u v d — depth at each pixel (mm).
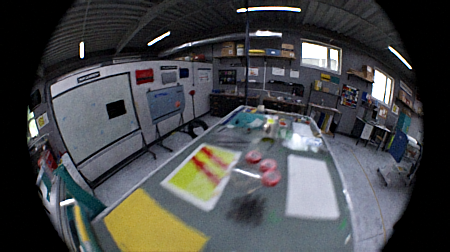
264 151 1066
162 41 4254
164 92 2274
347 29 1263
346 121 2778
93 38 1253
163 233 377
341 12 772
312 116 3169
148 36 3256
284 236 373
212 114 4522
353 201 888
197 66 3585
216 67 4331
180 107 2827
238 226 464
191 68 3358
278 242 350
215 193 651
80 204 186
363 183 1070
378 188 715
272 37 2563
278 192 644
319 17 1530
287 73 3302
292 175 746
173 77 2774
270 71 3538
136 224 373
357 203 808
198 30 3826
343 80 2369
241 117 1873
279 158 960
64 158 1218
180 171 811
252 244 364
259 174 807
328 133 2922
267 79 3705
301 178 705
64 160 1155
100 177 1310
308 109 3403
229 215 469
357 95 2210
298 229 387
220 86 4617
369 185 938
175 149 2531
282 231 402
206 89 4390
